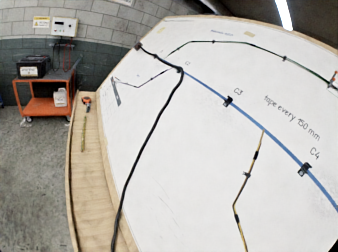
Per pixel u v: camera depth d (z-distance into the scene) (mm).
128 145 475
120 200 369
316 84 171
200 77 404
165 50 617
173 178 314
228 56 368
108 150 546
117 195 401
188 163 310
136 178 385
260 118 246
